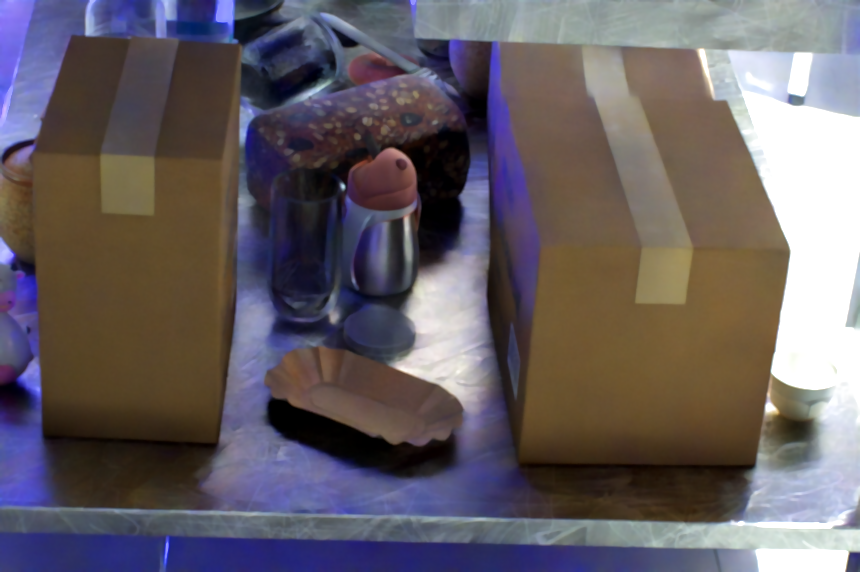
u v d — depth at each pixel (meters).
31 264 2.373
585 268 1.999
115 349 2.050
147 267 2.005
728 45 1.854
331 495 2.048
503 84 2.475
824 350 2.321
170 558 2.334
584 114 2.219
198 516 2.016
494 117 2.534
